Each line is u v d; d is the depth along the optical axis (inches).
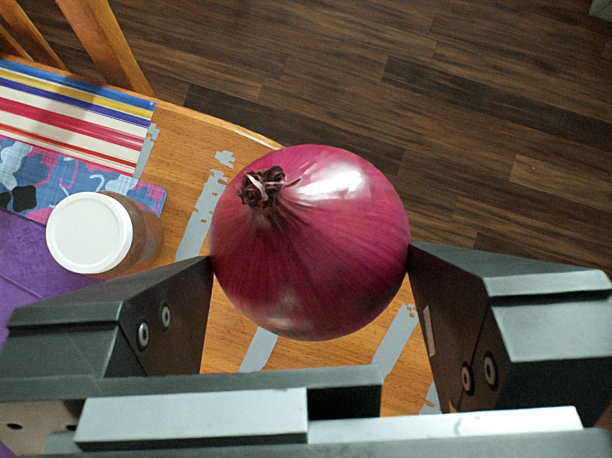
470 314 4.50
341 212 6.72
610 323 3.76
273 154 7.63
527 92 51.10
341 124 51.36
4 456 21.12
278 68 51.85
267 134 51.49
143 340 4.63
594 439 3.01
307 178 6.91
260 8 52.25
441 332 5.68
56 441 3.54
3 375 3.90
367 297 6.83
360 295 6.77
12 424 3.88
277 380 3.51
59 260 17.15
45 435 3.93
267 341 21.24
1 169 21.84
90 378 3.65
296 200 6.57
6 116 22.04
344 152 7.53
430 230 50.55
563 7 51.51
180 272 6.09
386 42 51.73
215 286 21.43
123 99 21.95
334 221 6.66
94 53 21.87
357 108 51.42
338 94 51.55
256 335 21.26
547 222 50.31
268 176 6.11
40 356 4.01
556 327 3.77
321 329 6.98
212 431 3.27
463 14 51.71
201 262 7.20
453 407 5.31
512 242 50.28
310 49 51.88
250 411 3.35
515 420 3.36
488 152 50.85
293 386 3.46
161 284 5.33
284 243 6.60
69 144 21.90
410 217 50.67
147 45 52.32
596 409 4.11
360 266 6.67
